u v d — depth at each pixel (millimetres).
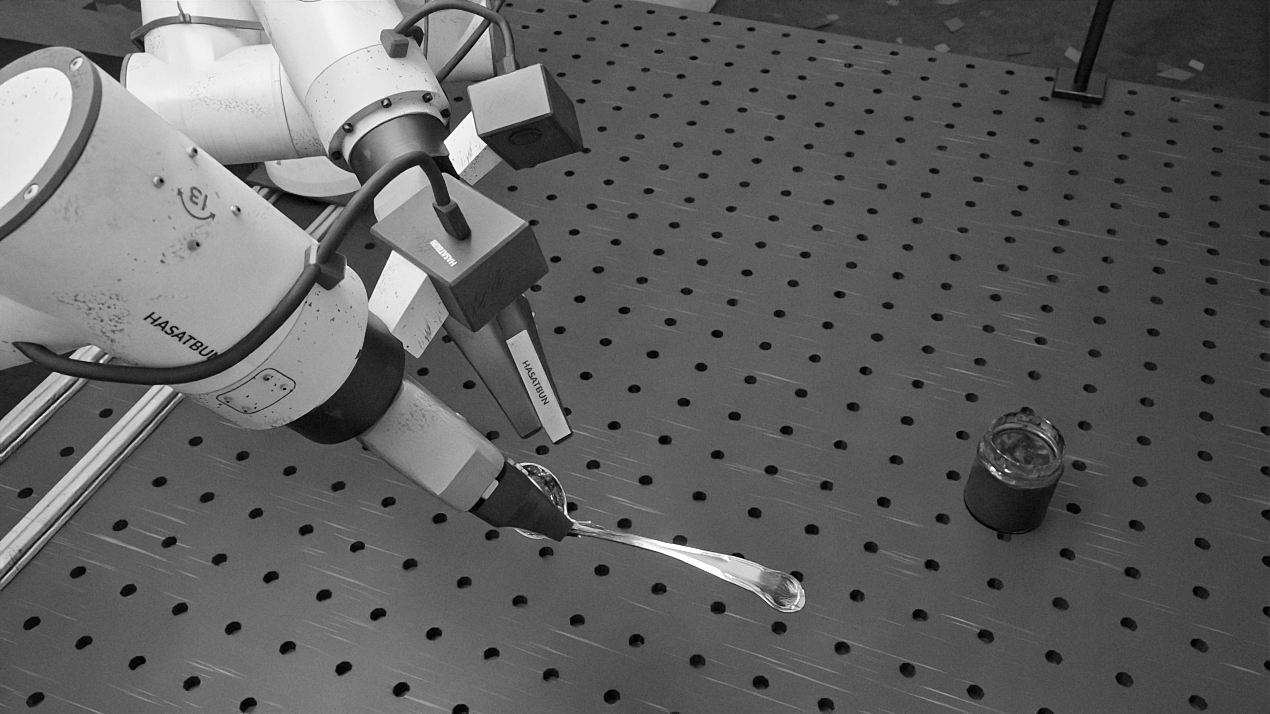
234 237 388
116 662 855
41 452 1008
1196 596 898
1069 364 1070
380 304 490
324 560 919
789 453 994
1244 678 833
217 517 952
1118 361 1072
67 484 957
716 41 1525
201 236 376
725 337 1103
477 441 481
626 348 1094
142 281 366
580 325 1119
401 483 976
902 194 1269
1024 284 1154
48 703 832
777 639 860
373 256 1202
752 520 941
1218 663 842
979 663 843
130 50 2111
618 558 916
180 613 899
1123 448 993
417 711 822
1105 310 1124
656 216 1246
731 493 963
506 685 835
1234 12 3129
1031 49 3011
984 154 1326
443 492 479
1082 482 966
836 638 860
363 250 1210
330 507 958
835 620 871
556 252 1203
